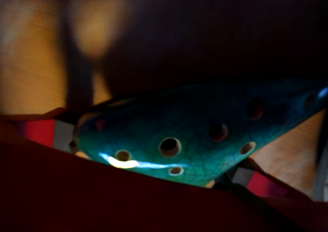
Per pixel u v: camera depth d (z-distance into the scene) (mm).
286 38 73
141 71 78
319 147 96
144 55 76
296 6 67
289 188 61
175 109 56
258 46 75
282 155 97
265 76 66
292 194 56
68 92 80
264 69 79
